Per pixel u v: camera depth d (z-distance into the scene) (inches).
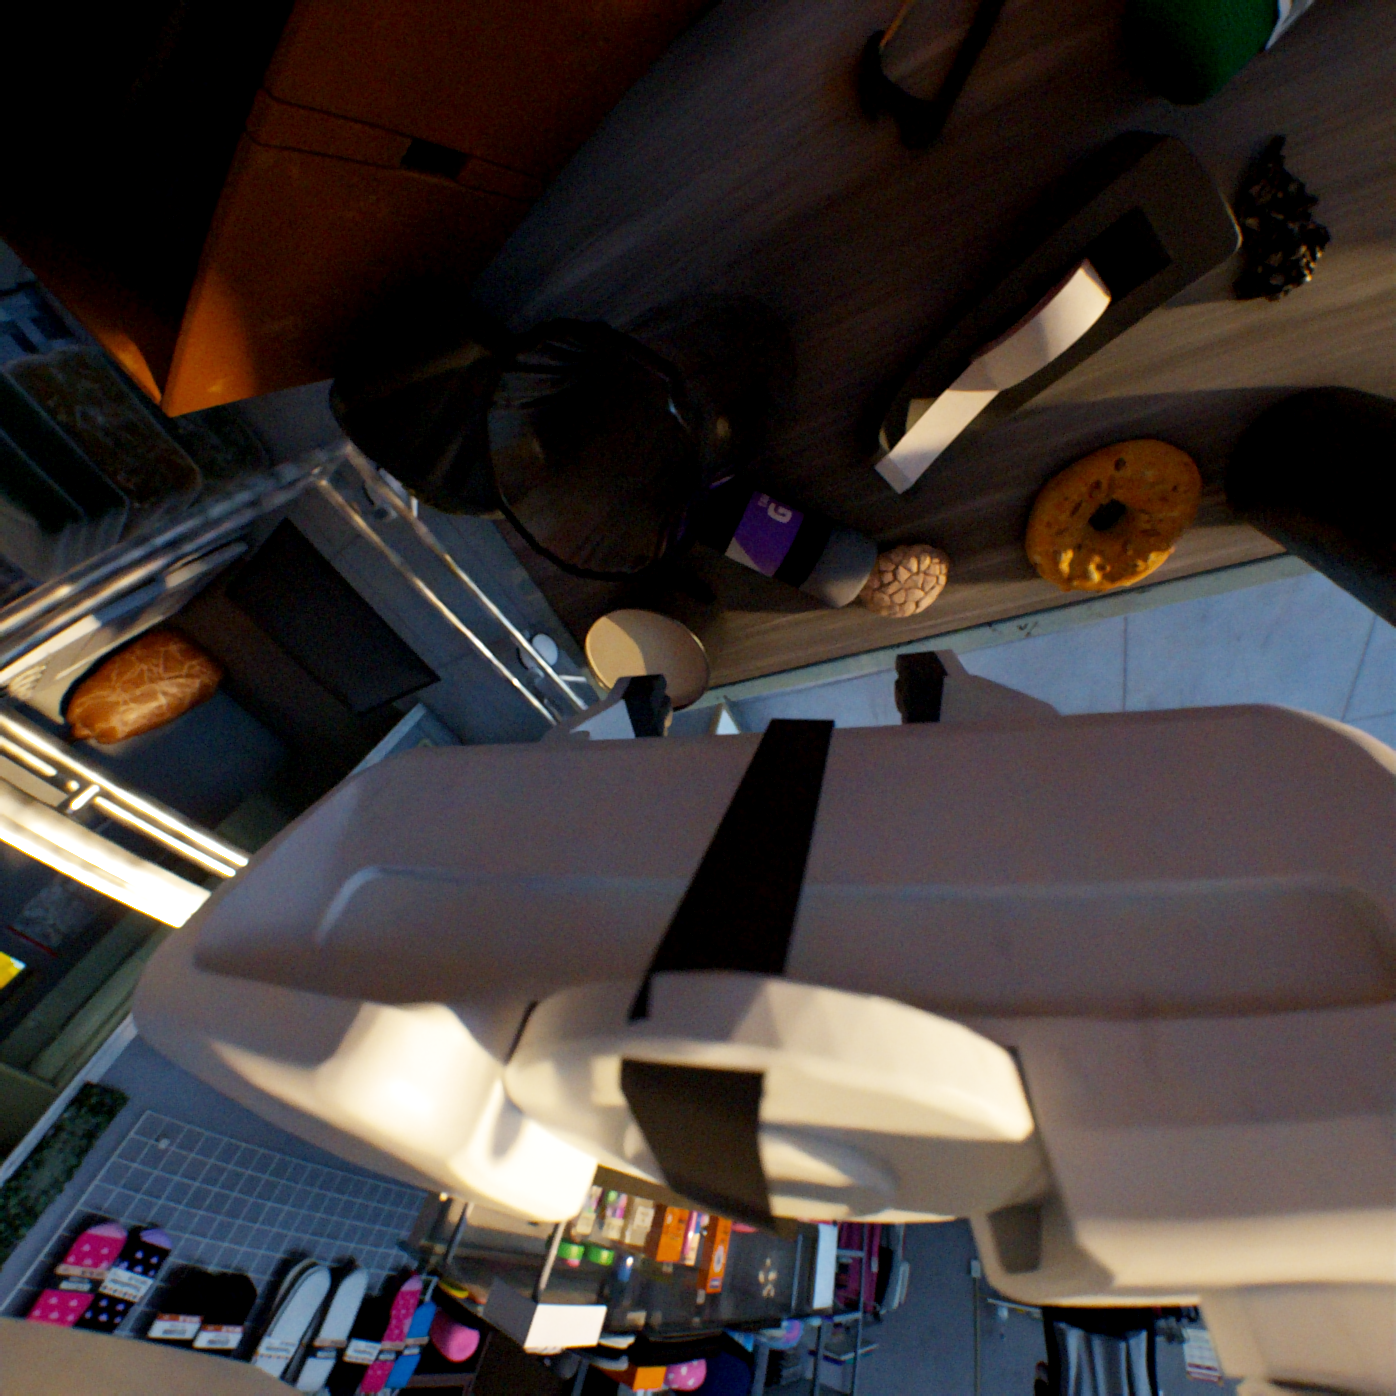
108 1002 137.78
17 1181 27.49
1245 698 36.32
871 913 2.34
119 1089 35.16
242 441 43.58
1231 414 8.37
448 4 4.38
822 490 11.72
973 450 10.24
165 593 49.46
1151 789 2.46
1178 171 5.22
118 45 4.44
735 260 9.14
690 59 7.28
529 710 63.05
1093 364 8.63
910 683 4.60
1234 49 4.58
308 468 27.11
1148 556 9.64
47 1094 111.95
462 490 10.16
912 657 4.90
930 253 8.28
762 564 11.60
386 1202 49.57
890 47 6.58
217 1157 39.14
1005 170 7.21
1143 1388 42.11
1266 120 5.63
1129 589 11.21
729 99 7.54
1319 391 7.38
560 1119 2.18
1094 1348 47.22
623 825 3.10
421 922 2.83
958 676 4.41
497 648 56.66
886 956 2.14
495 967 2.48
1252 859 1.99
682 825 3.00
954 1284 135.14
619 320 10.38
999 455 10.16
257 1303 37.47
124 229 7.01
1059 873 2.19
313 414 41.99
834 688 47.53
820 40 6.73
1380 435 5.99
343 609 59.09
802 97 7.29
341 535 51.14
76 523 32.68
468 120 6.16
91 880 21.16
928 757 3.06
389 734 63.73
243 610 65.26
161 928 165.33
